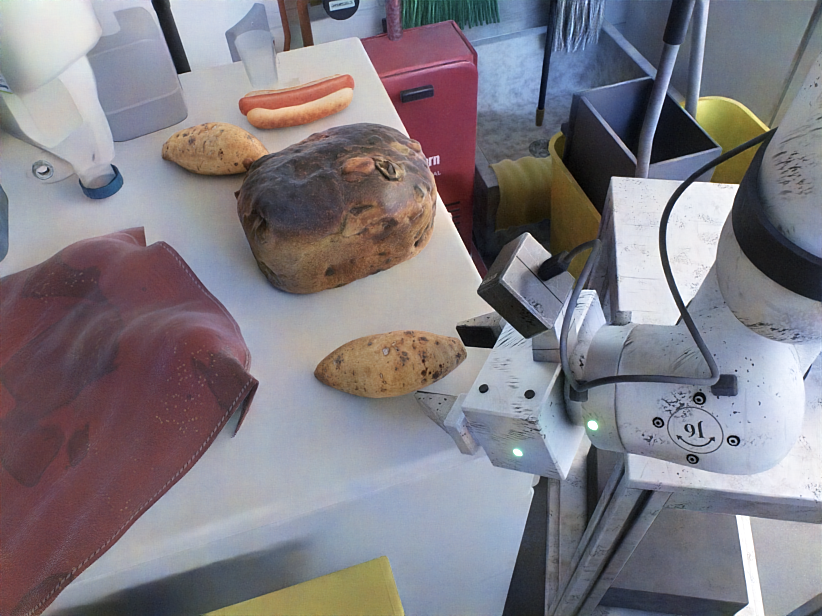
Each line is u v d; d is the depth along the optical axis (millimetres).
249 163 591
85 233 655
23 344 564
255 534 491
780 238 275
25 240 653
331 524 518
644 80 1310
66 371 535
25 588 441
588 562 737
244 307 587
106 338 532
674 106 1261
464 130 1265
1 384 540
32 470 491
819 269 268
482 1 1756
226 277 610
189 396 502
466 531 626
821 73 269
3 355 559
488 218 1632
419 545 616
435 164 1307
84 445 503
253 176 568
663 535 1037
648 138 1060
